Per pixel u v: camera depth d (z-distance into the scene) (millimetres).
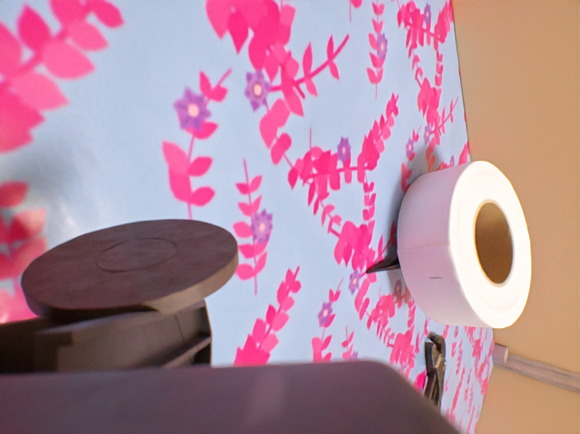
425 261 360
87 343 59
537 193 560
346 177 308
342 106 290
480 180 389
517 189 571
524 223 440
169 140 181
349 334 348
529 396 893
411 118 389
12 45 131
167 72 176
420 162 423
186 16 179
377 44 317
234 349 234
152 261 99
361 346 370
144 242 110
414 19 364
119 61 159
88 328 56
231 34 201
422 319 499
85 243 111
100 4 150
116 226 122
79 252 105
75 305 82
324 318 311
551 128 480
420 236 366
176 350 97
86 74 150
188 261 98
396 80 352
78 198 153
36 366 51
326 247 299
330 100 277
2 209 135
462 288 345
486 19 424
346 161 305
